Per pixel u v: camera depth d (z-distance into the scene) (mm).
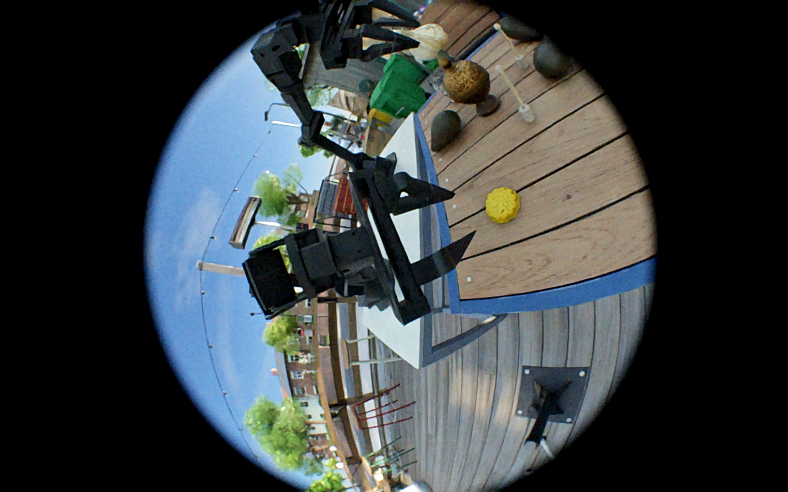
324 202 1908
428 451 755
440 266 109
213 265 862
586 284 80
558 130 94
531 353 507
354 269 141
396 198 137
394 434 1354
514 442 277
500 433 394
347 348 1147
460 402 769
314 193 1915
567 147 90
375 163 571
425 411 1026
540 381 391
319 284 118
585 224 86
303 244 111
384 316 517
